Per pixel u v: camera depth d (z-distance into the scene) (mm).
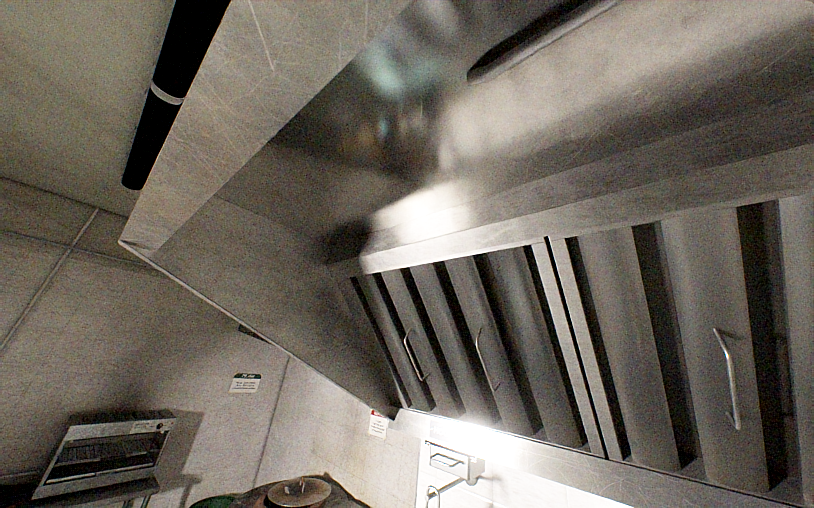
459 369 616
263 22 119
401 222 588
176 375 2629
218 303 526
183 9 818
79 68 1134
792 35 222
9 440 1890
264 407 3183
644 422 434
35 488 1738
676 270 342
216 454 2762
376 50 262
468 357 603
